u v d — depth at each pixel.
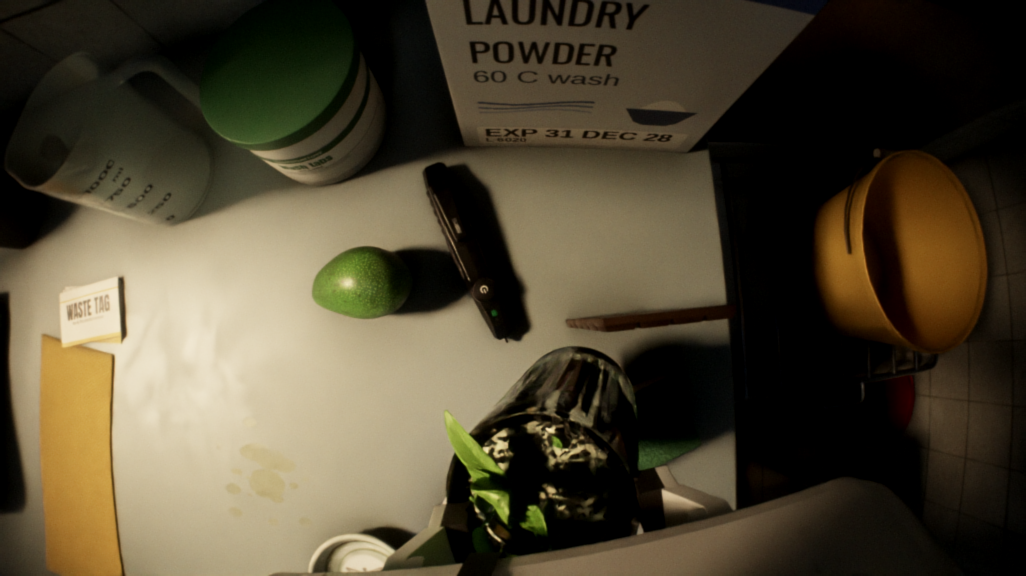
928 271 0.611
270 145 0.284
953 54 0.411
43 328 0.370
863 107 0.614
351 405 0.371
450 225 0.359
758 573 0.093
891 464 1.119
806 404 1.255
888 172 0.571
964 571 0.741
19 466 0.352
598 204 0.390
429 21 0.405
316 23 0.287
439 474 0.366
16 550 0.341
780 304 0.978
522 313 0.380
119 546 0.348
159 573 0.349
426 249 0.384
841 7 0.382
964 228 0.526
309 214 0.386
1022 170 0.633
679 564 0.103
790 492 1.246
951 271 0.560
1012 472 0.659
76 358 0.364
